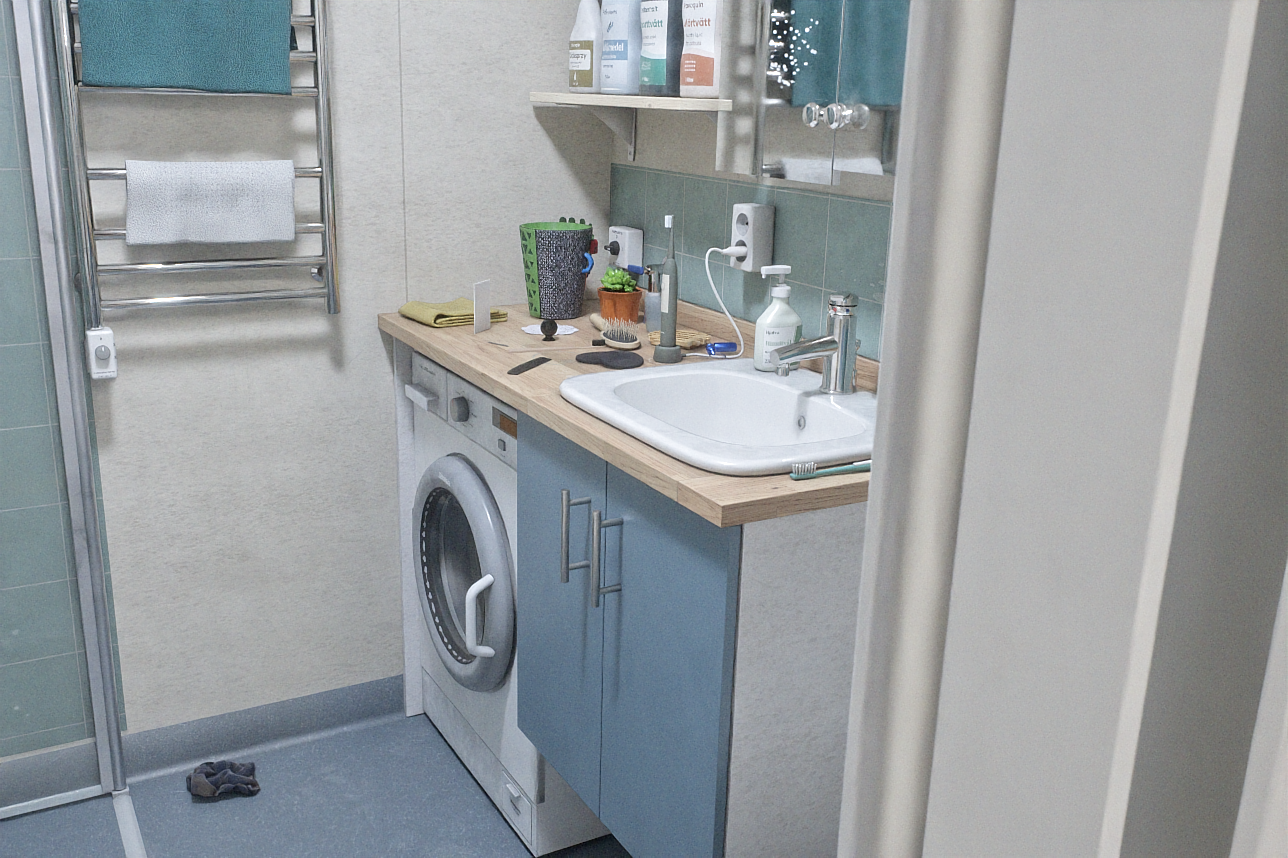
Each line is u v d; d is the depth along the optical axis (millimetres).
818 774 1530
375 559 2490
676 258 2339
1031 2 262
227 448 2276
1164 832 314
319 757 2446
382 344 2377
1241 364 280
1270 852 255
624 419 1589
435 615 2351
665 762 1554
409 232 2345
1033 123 265
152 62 1948
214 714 2401
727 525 1335
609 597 1641
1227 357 283
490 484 2099
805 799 1530
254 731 2452
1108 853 274
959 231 336
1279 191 267
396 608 2544
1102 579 263
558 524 1761
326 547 2429
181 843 2159
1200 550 295
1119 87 245
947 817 317
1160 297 242
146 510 2230
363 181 2274
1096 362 258
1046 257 266
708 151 2202
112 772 2275
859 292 1873
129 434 2179
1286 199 266
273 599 2400
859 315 1880
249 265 2128
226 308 2208
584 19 2295
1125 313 250
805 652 1462
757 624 1410
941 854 321
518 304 2495
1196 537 296
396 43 2239
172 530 2264
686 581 1452
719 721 1423
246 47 2022
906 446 348
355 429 2395
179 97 2076
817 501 1394
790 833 1532
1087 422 262
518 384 1829
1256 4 224
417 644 2571
